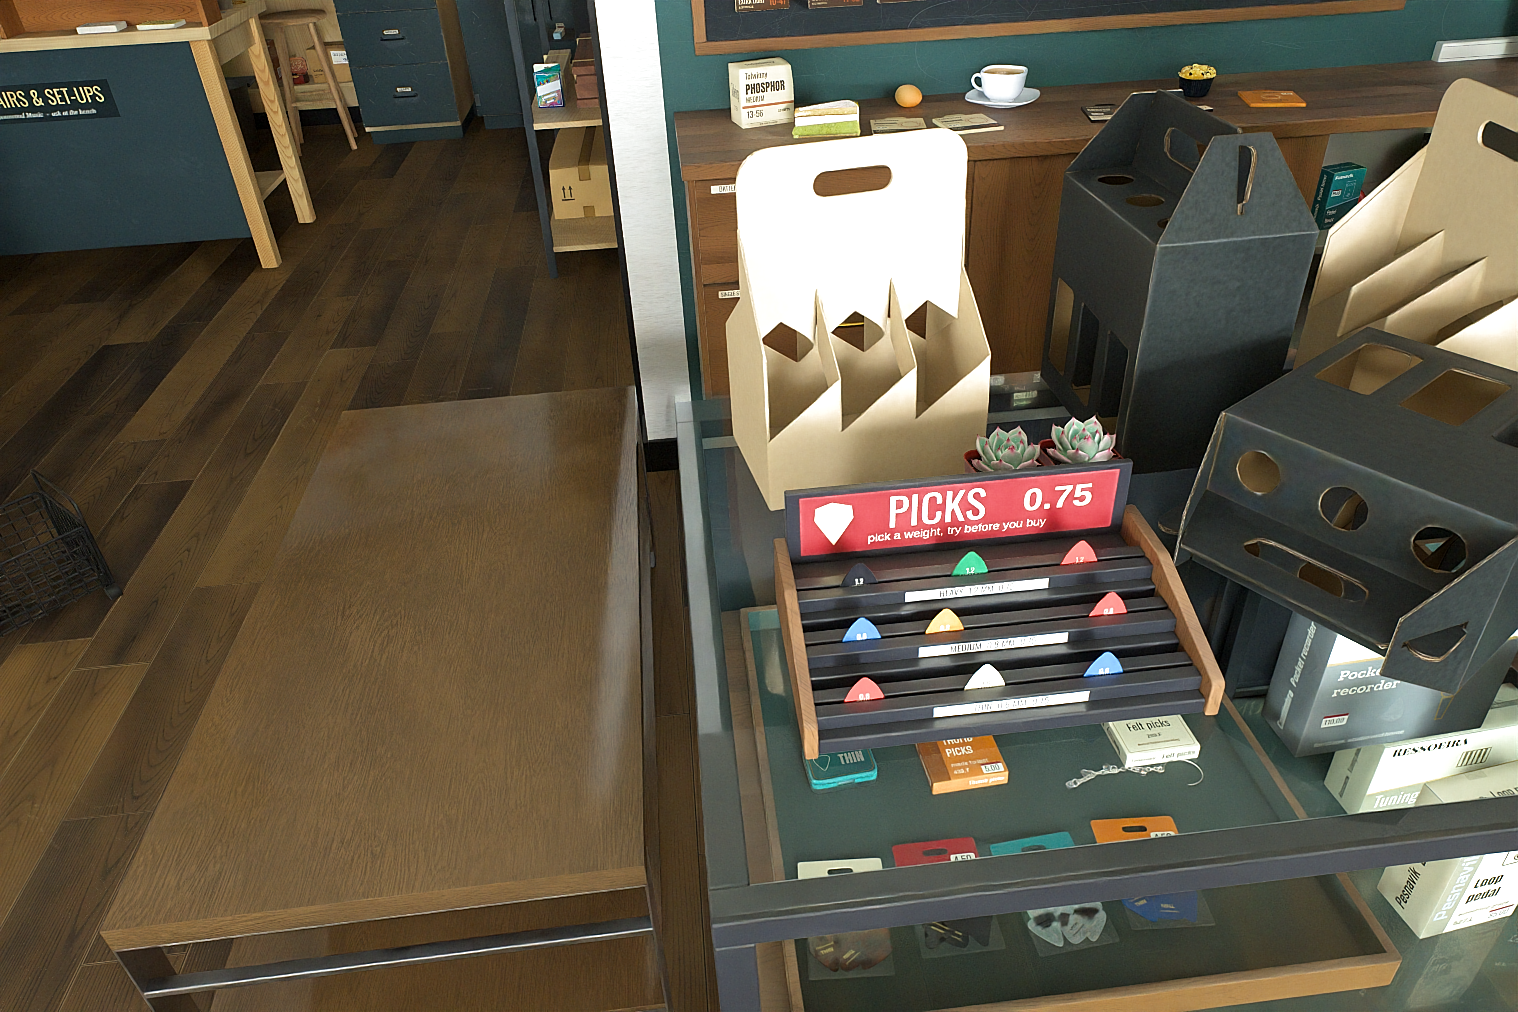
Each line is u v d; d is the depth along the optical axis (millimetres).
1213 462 755
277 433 2990
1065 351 1049
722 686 720
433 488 1879
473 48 5505
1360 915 790
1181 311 820
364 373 3292
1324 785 1213
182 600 2359
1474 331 818
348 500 1857
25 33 3651
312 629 1564
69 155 3833
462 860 1207
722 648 752
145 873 1209
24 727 2042
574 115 3664
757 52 2204
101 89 3724
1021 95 2211
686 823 1785
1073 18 2211
